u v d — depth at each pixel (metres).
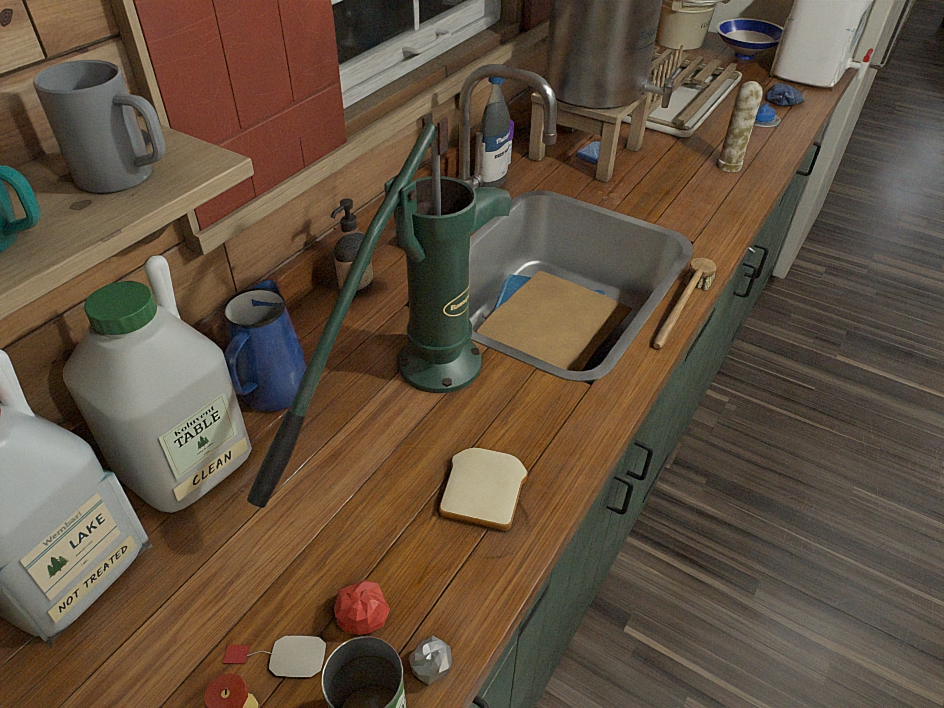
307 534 0.911
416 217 0.905
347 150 1.188
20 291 0.631
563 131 1.732
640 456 1.476
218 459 0.931
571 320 1.411
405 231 0.889
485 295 1.490
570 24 1.390
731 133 1.549
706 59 2.068
